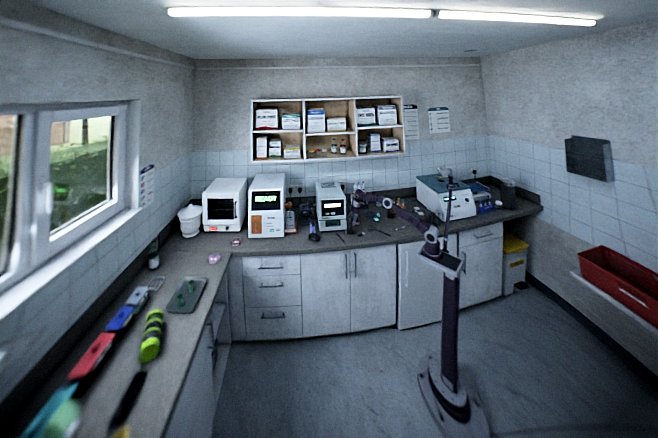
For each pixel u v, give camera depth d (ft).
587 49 4.367
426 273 4.680
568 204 4.536
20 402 1.807
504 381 3.243
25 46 2.081
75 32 2.799
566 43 4.869
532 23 3.551
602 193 3.857
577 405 3.068
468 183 6.664
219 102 6.875
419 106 7.390
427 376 3.324
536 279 4.982
